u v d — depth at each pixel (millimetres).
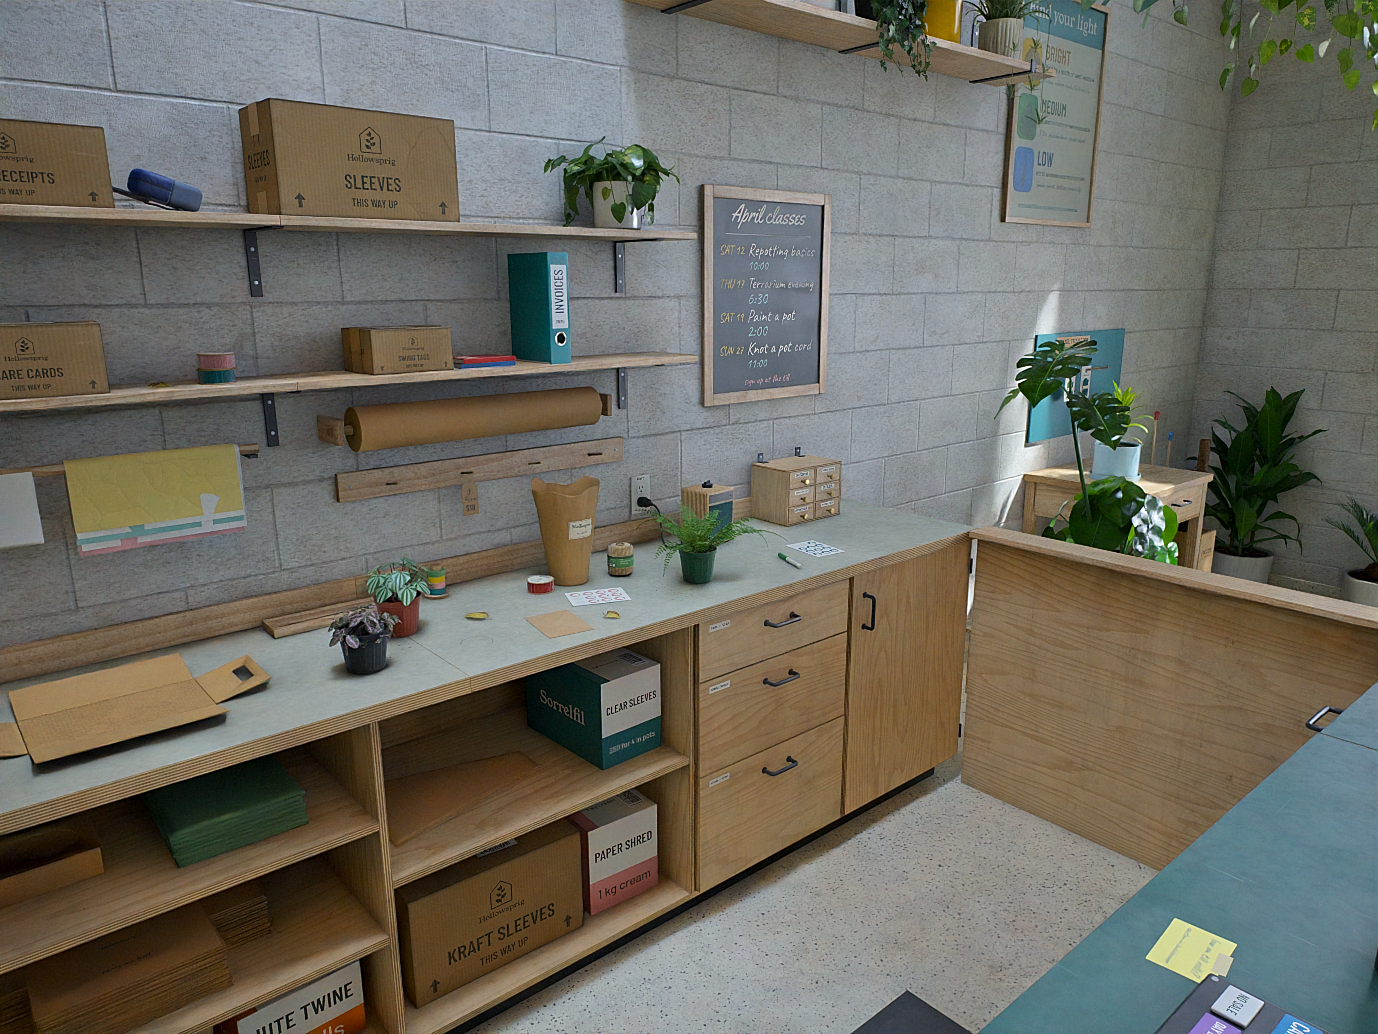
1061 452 4520
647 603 2343
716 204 2862
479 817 2144
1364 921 1173
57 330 1702
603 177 2559
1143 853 2793
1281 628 2412
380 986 2029
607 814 2440
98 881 1689
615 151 2407
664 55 2659
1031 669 2979
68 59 1792
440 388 2400
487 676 1939
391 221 2039
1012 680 3038
